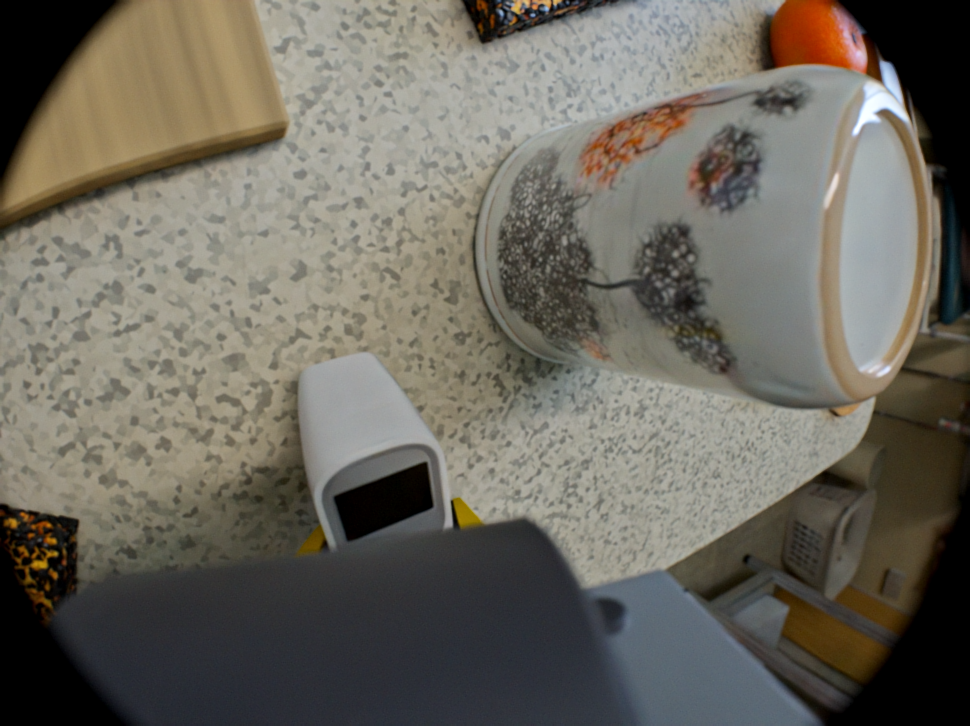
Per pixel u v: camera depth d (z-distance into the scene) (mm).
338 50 133
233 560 149
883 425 1747
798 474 321
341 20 131
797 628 1772
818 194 70
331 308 148
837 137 69
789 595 1966
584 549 226
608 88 180
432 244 159
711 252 85
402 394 132
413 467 123
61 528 116
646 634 54
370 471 117
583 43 170
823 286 73
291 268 140
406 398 132
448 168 157
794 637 1729
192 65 105
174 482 136
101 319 119
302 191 137
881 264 89
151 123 104
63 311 113
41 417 115
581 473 214
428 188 155
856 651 1562
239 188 129
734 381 99
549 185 130
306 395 129
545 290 136
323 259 144
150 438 130
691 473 255
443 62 148
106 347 121
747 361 90
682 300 95
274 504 152
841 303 82
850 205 78
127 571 133
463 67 151
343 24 132
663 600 60
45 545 106
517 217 142
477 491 189
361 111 140
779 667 1224
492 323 177
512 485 197
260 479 148
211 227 128
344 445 113
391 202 150
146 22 97
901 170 89
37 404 114
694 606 58
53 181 96
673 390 233
